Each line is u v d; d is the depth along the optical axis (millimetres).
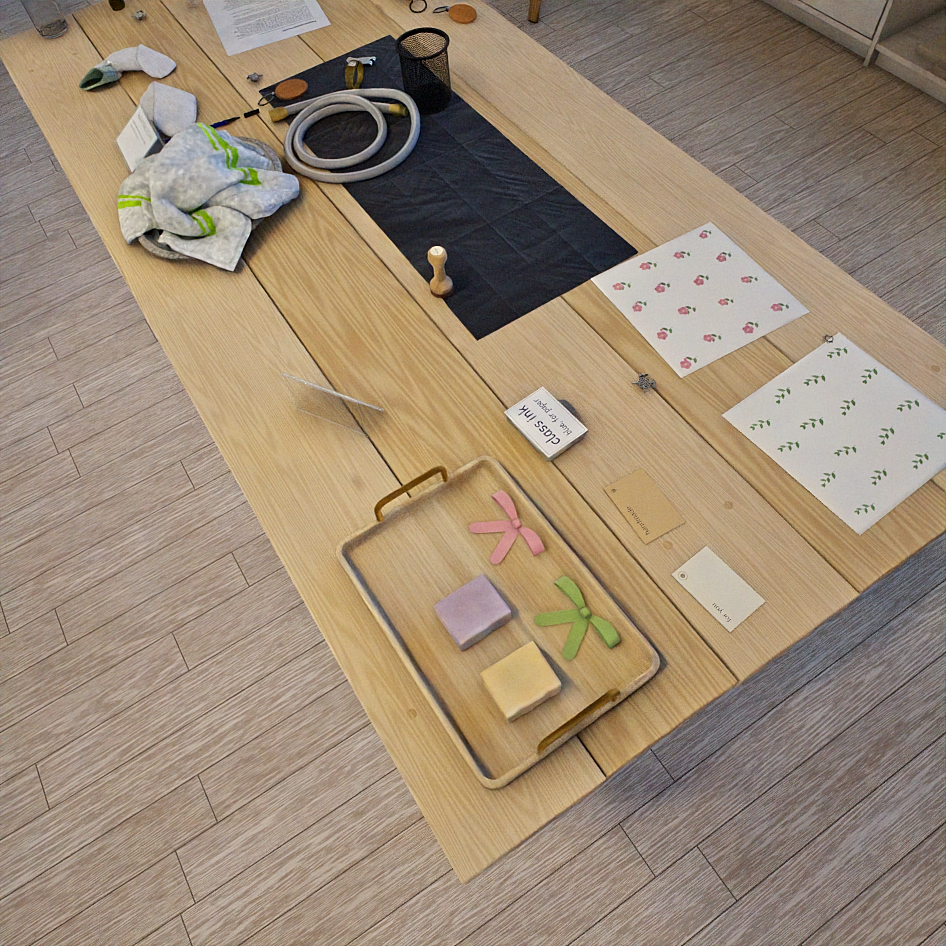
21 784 1483
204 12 1484
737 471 868
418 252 1090
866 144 2225
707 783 1381
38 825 1441
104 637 1627
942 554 1566
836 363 930
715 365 945
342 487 898
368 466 910
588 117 1217
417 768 729
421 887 1334
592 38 2618
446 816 705
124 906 1358
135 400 1958
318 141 1242
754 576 799
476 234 1099
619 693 701
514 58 1317
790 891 1285
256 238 1136
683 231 1068
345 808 1411
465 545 839
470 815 704
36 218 2370
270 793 1435
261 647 1586
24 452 1901
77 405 1965
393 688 770
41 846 1421
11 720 1550
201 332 1046
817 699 1440
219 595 1655
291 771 1453
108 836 1420
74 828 1433
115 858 1400
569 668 760
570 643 771
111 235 1166
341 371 990
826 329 958
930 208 2071
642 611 790
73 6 3032
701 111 2366
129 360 2031
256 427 954
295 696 1527
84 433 1916
